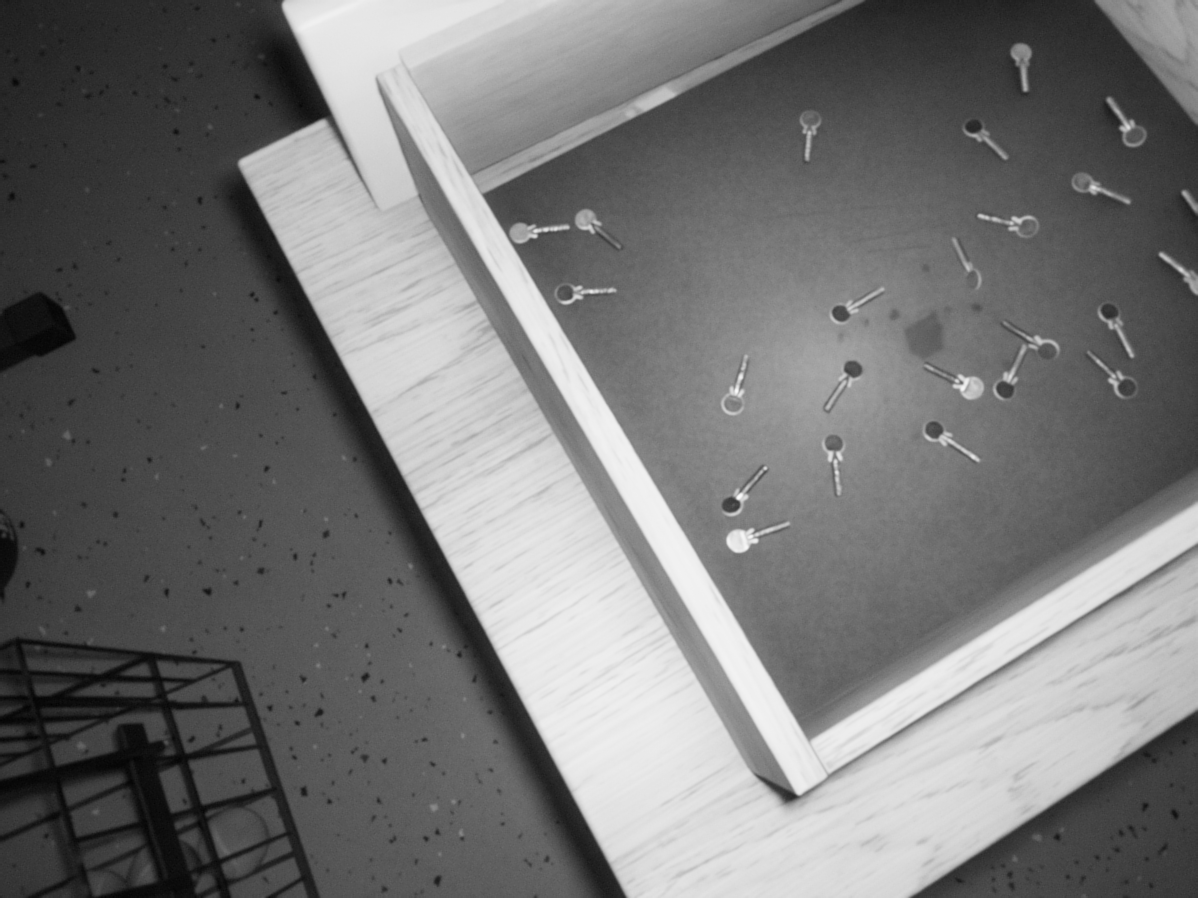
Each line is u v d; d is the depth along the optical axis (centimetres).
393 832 98.4
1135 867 97.3
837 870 39.9
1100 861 97.5
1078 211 46.1
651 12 42.0
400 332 46.0
